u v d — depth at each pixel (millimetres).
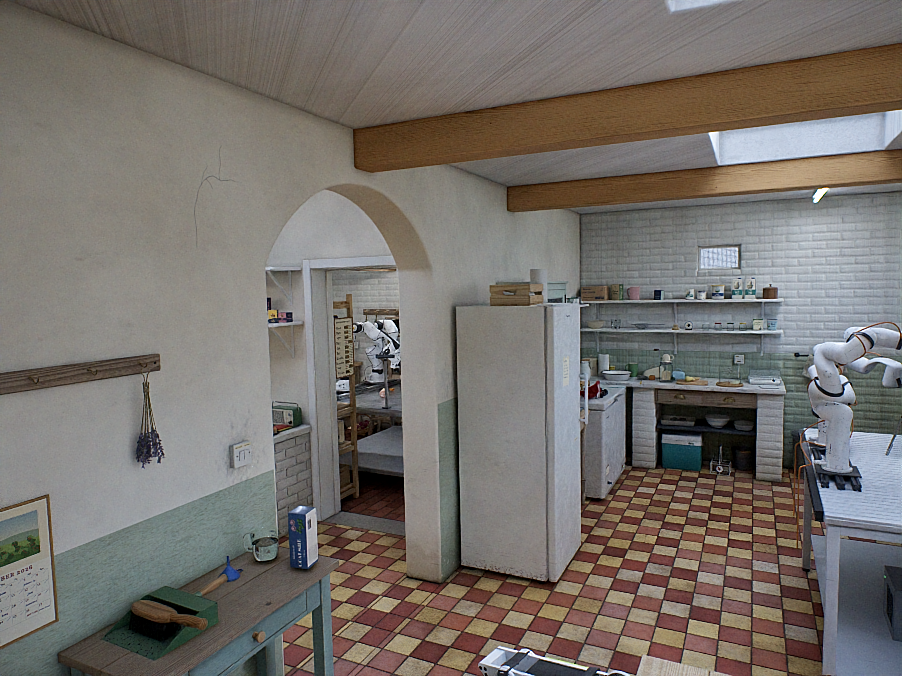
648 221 6416
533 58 2060
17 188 1602
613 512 4984
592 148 3459
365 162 2913
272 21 1732
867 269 5620
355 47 1932
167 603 1959
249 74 2153
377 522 4884
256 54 1971
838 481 2762
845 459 2874
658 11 1722
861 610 3005
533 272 4108
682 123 2296
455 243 3950
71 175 1728
